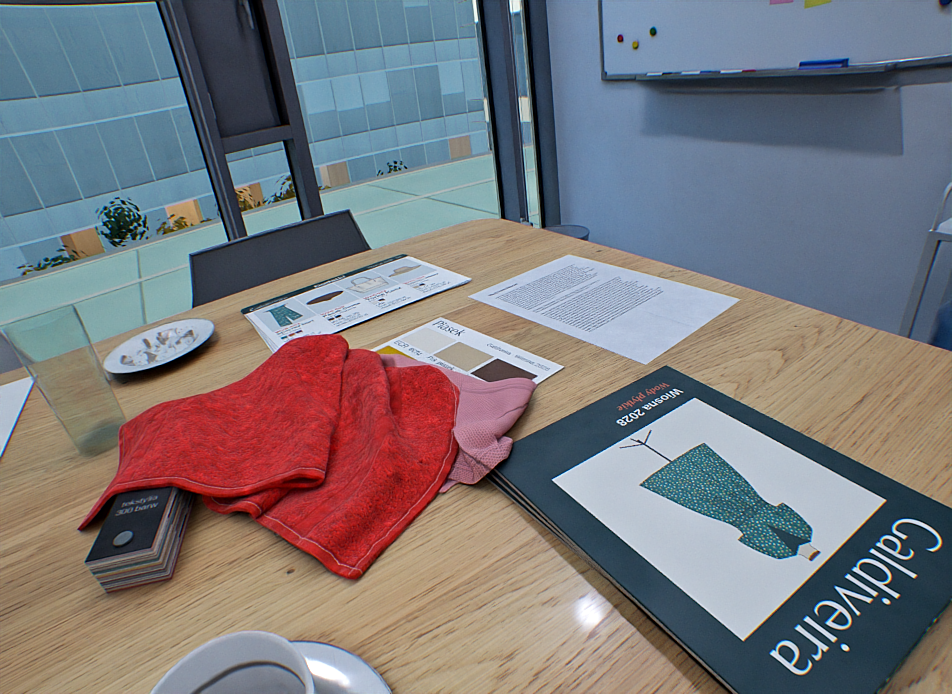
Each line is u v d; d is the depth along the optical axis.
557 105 2.495
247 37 1.774
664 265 0.770
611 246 2.564
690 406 0.444
